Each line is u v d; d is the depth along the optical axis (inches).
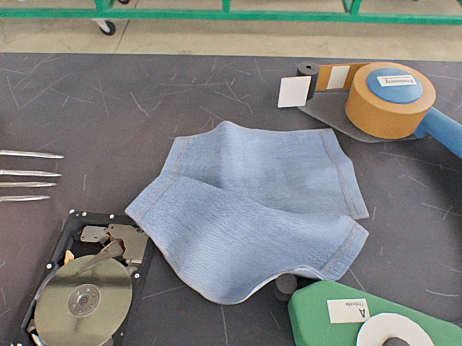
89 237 14.44
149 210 14.74
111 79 21.94
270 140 18.37
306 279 13.99
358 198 16.06
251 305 13.38
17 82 21.85
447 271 14.14
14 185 16.64
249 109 20.13
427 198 16.32
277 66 22.64
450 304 13.33
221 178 16.27
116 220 14.62
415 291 13.65
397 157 17.87
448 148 17.28
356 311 11.71
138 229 14.42
